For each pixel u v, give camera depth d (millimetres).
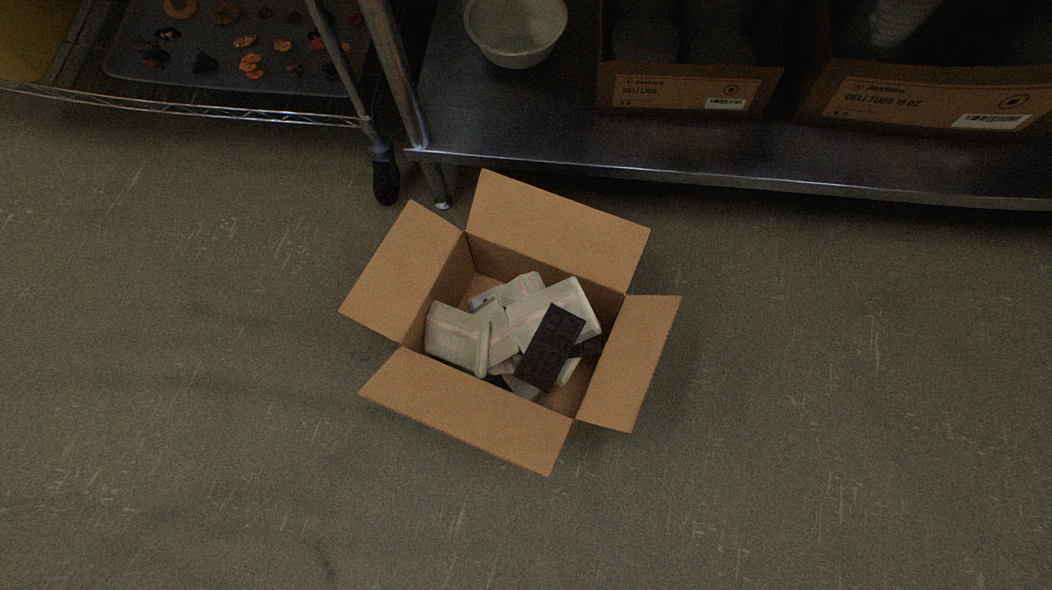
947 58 1065
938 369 1075
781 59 910
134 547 976
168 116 1311
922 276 1146
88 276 1163
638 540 971
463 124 1026
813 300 1129
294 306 1135
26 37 1040
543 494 1000
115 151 1276
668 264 1161
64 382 1083
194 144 1282
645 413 1050
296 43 1095
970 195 962
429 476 1013
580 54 1083
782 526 977
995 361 1080
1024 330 1103
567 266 953
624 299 934
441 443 1033
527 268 1018
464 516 988
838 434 1033
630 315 903
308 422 1050
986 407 1049
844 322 1111
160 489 1009
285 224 1203
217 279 1158
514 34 1095
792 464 1014
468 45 1094
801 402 1055
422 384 854
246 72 1070
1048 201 961
